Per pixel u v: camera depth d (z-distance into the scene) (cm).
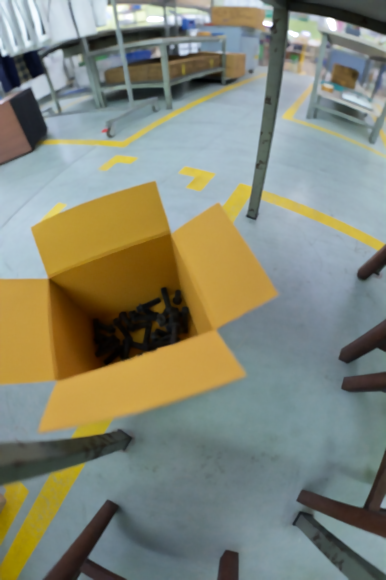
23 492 40.4
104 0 66.6
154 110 142.5
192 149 109.0
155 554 34.3
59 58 207.9
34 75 124.6
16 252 81.5
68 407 26.4
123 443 46.0
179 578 30.3
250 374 56.4
